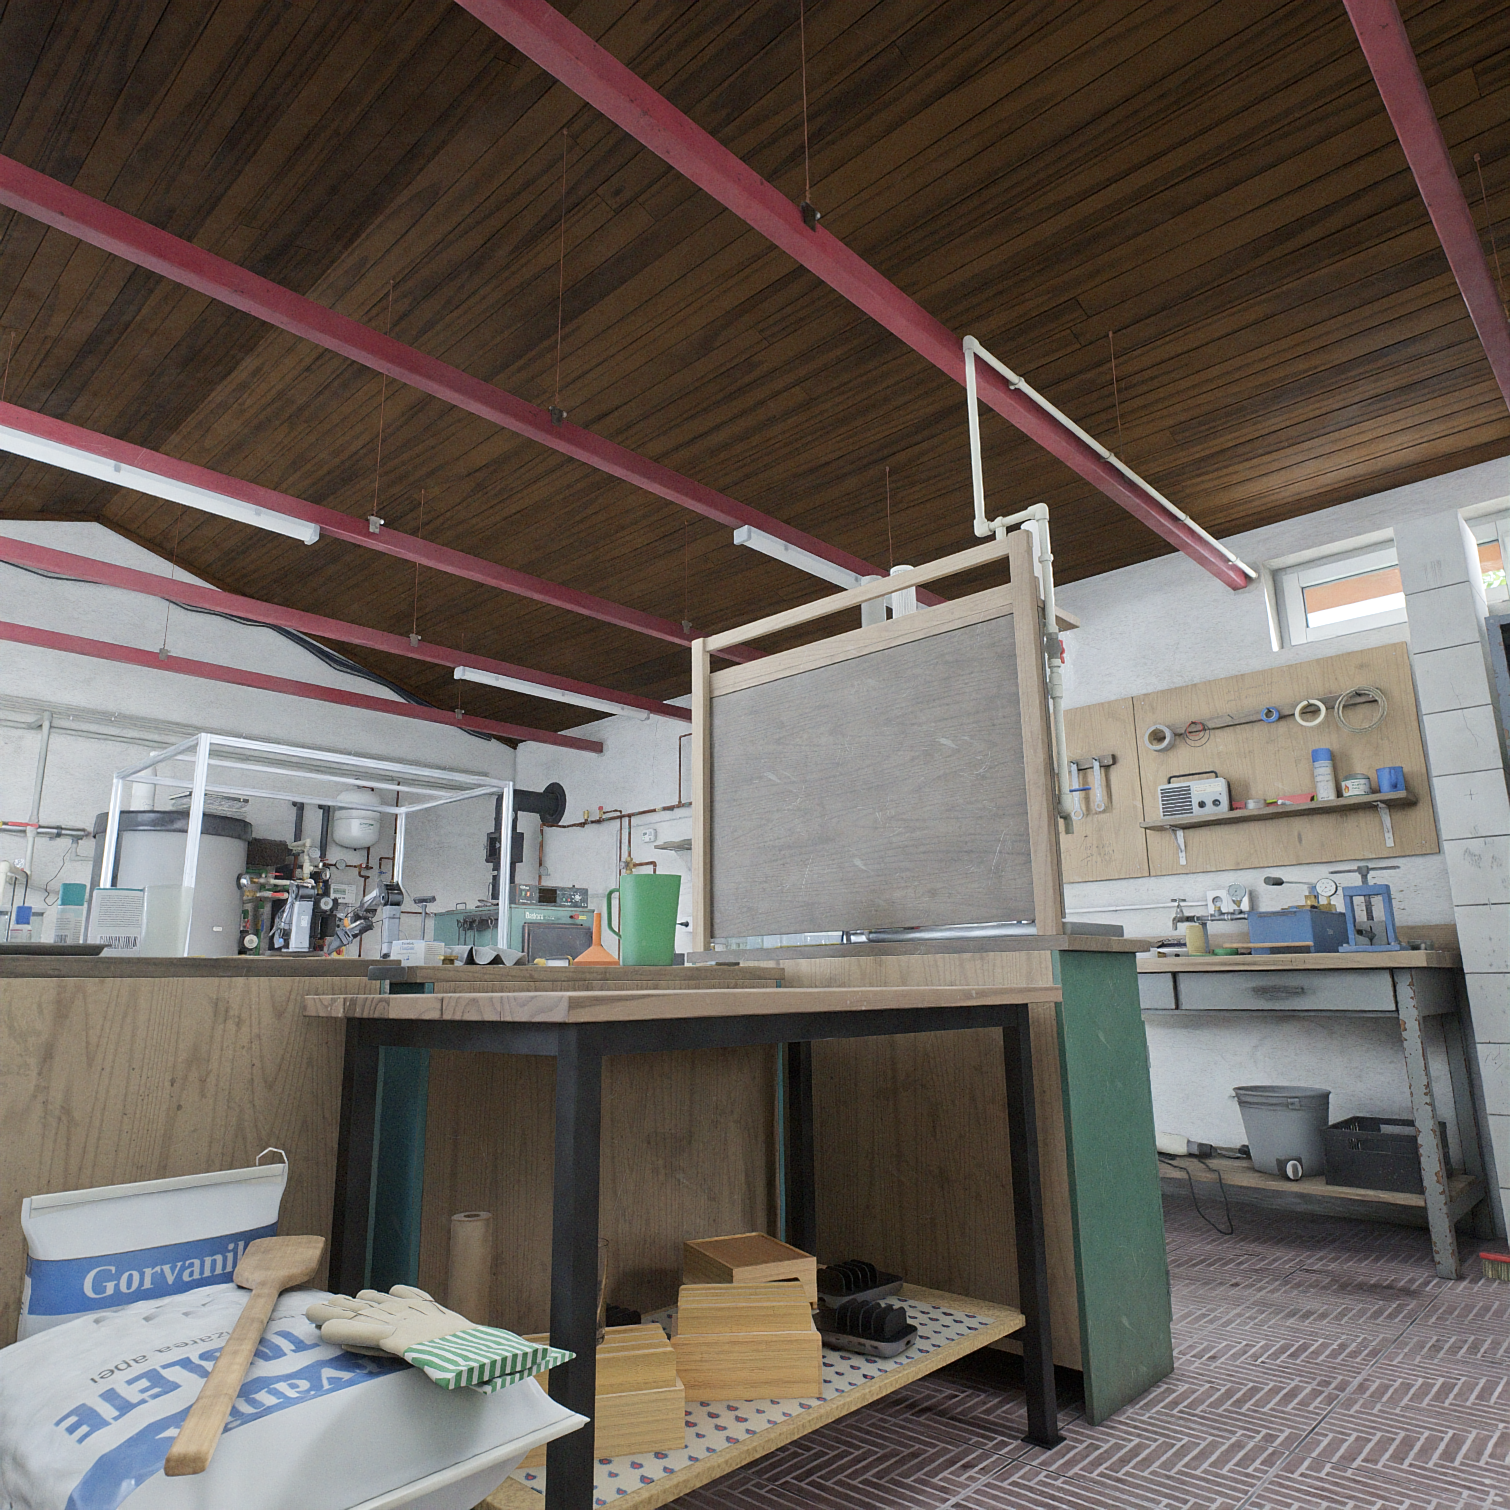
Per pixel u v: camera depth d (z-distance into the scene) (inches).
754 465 170.15
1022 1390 81.56
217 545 227.63
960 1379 83.99
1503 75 99.52
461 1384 35.03
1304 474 149.23
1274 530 159.16
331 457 190.63
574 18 111.46
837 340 143.70
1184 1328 95.57
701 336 147.80
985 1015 74.86
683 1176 85.54
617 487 182.25
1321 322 126.92
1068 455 119.52
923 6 103.88
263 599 246.44
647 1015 49.13
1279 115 106.56
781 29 108.44
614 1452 52.48
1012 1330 72.67
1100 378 140.85
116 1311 44.23
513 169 129.50
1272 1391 80.71
